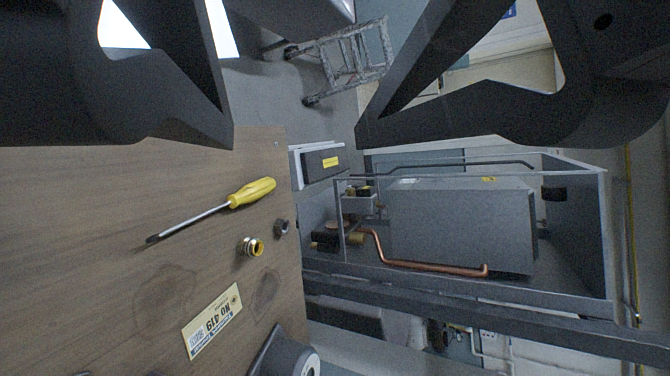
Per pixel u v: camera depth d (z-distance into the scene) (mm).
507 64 4865
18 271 225
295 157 801
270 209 515
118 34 331
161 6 54
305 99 2239
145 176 320
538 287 583
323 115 2607
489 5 66
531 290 535
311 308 2150
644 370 2400
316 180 856
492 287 569
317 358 463
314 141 2409
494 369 2994
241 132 463
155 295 319
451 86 5341
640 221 2330
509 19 2654
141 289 306
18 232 227
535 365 2801
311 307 2151
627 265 2327
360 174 1097
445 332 2923
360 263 785
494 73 4973
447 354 3230
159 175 334
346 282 706
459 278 651
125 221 297
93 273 269
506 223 618
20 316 224
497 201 623
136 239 306
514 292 550
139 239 308
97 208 276
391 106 91
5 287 218
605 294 486
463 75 5222
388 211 783
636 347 432
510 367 2915
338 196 738
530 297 537
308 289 748
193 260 365
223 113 80
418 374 613
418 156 3194
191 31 59
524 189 592
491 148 2824
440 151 3070
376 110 95
